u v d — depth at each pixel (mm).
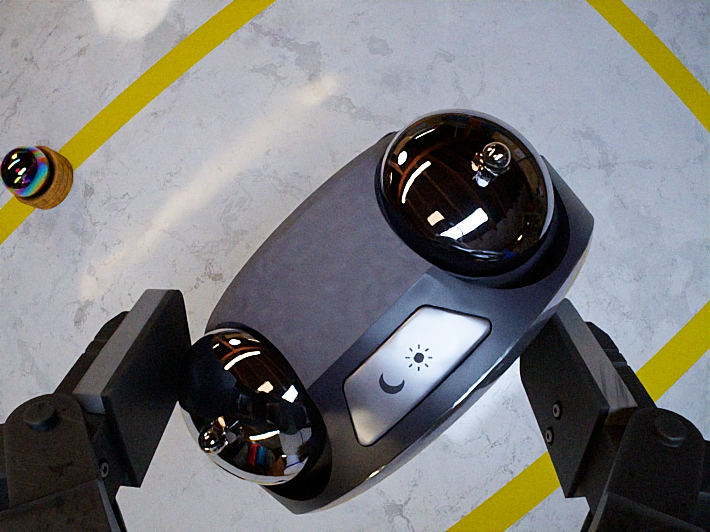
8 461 59
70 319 462
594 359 84
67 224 473
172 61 481
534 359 105
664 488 57
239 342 93
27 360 462
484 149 82
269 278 94
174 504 435
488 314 83
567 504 405
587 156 434
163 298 101
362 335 82
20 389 460
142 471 86
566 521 403
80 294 464
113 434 78
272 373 90
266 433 90
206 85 474
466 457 417
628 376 86
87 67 490
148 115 477
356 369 84
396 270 84
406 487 419
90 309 461
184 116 473
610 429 74
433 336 81
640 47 440
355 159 102
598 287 422
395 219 89
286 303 90
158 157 471
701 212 419
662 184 425
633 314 417
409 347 81
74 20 500
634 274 420
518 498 409
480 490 413
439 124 91
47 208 471
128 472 82
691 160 425
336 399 85
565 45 447
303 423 91
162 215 464
